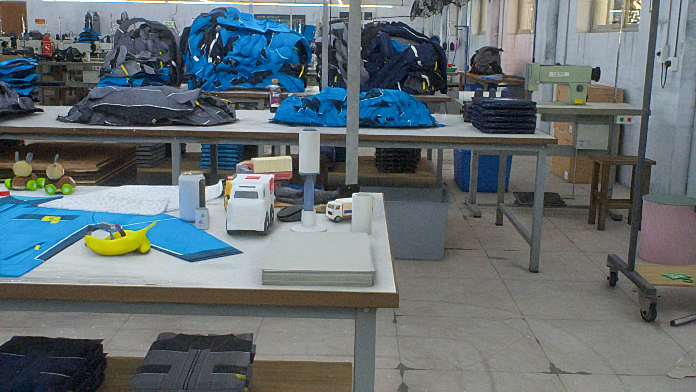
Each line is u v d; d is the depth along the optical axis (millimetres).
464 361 2896
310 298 1465
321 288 1478
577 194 6125
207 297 1468
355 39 2206
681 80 5162
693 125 5218
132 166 4820
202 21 5952
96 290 1469
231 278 1528
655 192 5540
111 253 1656
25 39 12345
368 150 8291
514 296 3646
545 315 3401
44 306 1522
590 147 5279
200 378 1955
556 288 3777
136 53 6097
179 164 3949
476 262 4191
